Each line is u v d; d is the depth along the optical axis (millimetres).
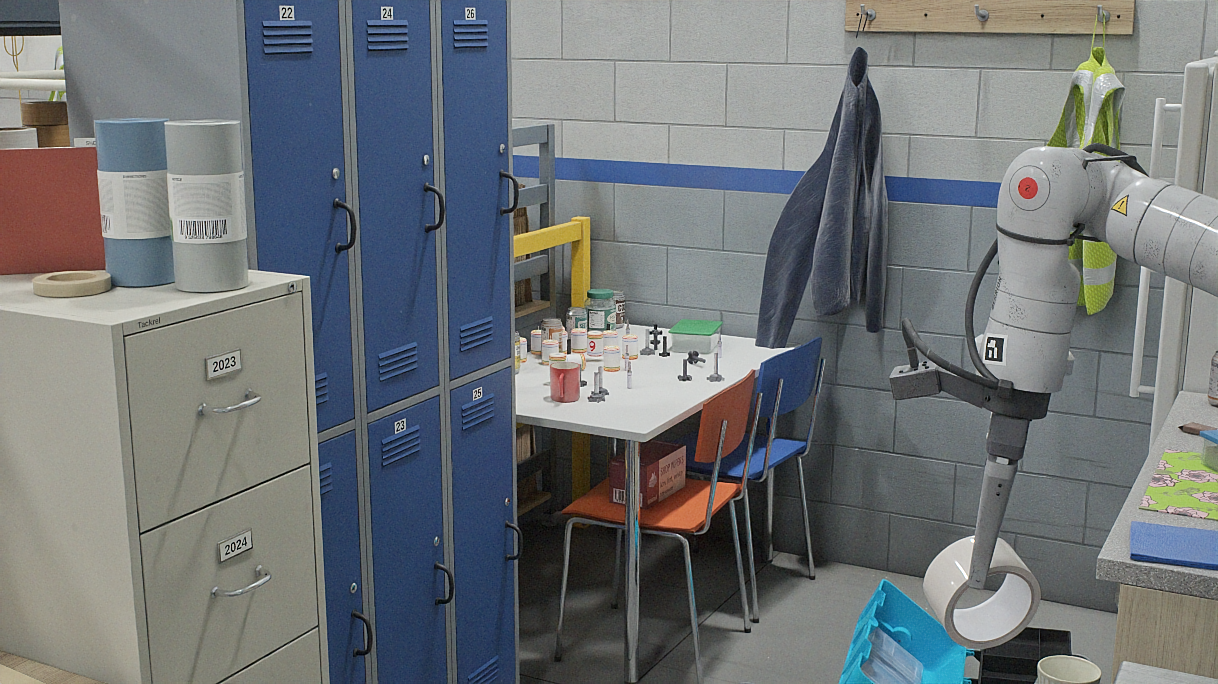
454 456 3285
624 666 3814
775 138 4481
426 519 3210
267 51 2566
